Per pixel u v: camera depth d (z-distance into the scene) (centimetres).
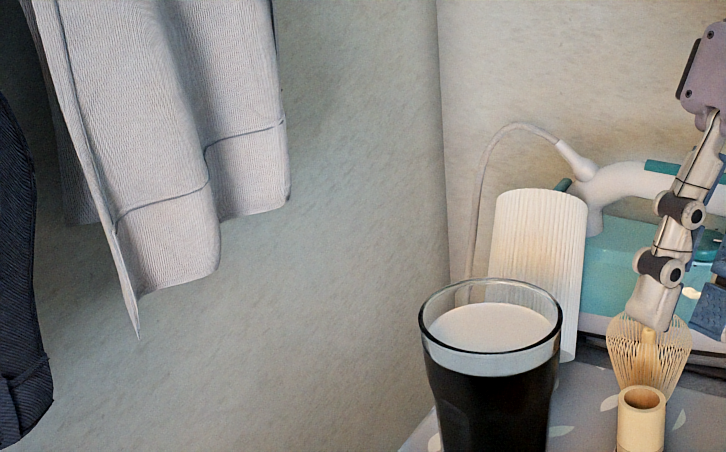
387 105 99.4
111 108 55.5
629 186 84.6
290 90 85.0
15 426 51.9
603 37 96.9
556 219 81.7
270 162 66.2
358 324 101.8
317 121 89.3
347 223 96.6
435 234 113.4
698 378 83.2
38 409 53.6
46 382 53.9
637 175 84.1
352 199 96.7
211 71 62.5
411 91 103.1
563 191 89.2
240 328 84.6
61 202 65.4
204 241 61.3
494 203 111.3
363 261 100.5
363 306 102.0
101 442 72.4
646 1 93.3
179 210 59.9
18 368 52.2
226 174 65.8
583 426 77.6
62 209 65.6
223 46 62.0
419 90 104.6
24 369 52.5
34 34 54.7
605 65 98.0
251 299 85.3
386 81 98.5
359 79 94.1
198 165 59.4
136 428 75.4
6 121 49.4
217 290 81.0
